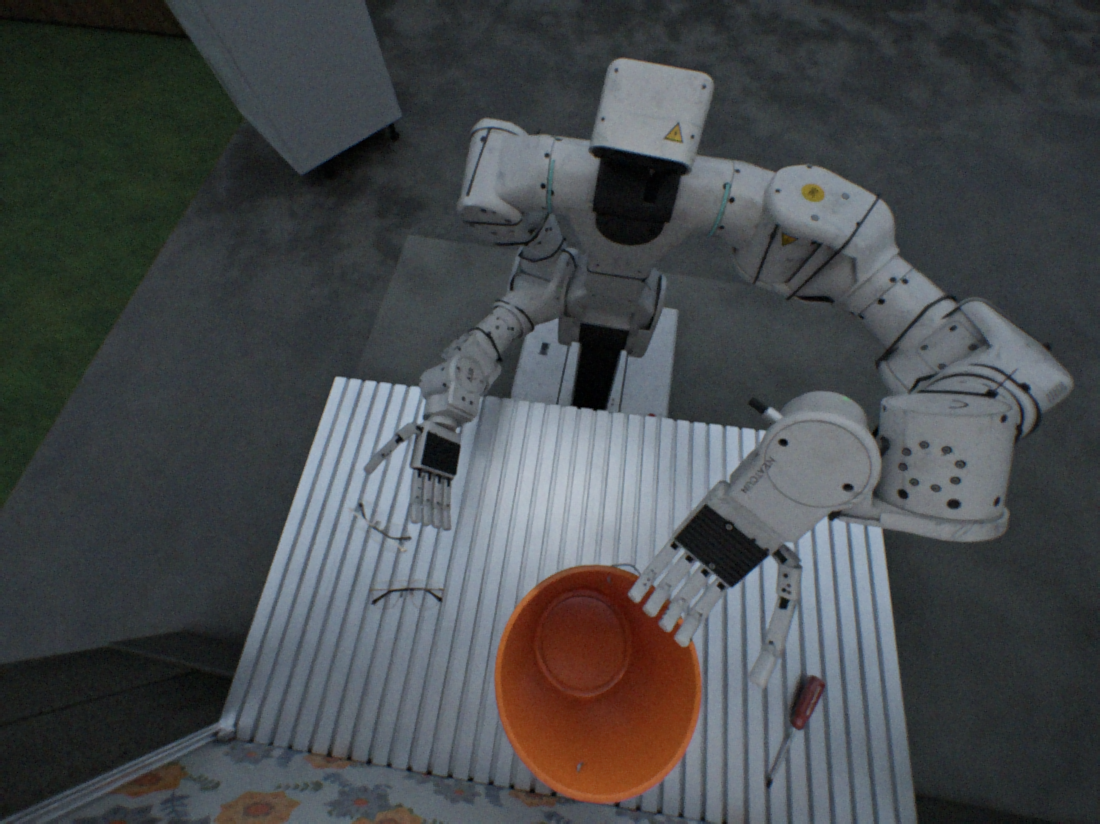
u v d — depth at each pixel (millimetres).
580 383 1211
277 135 1905
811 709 738
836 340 1881
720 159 593
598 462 918
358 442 938
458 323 1920
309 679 789
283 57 1723
